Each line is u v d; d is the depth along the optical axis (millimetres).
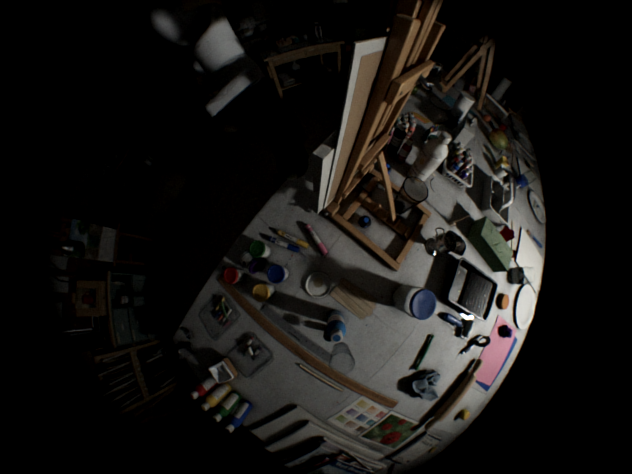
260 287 440
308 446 241
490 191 362
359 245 490
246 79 114
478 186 436
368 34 1458
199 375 439
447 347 315
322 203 391
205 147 2037
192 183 1829
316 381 381
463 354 283
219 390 357
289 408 354
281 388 388
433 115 588
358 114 143
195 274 1402
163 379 1072
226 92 124
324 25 1806
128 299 913
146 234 1839
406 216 483
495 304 294
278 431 304
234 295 516
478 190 433
